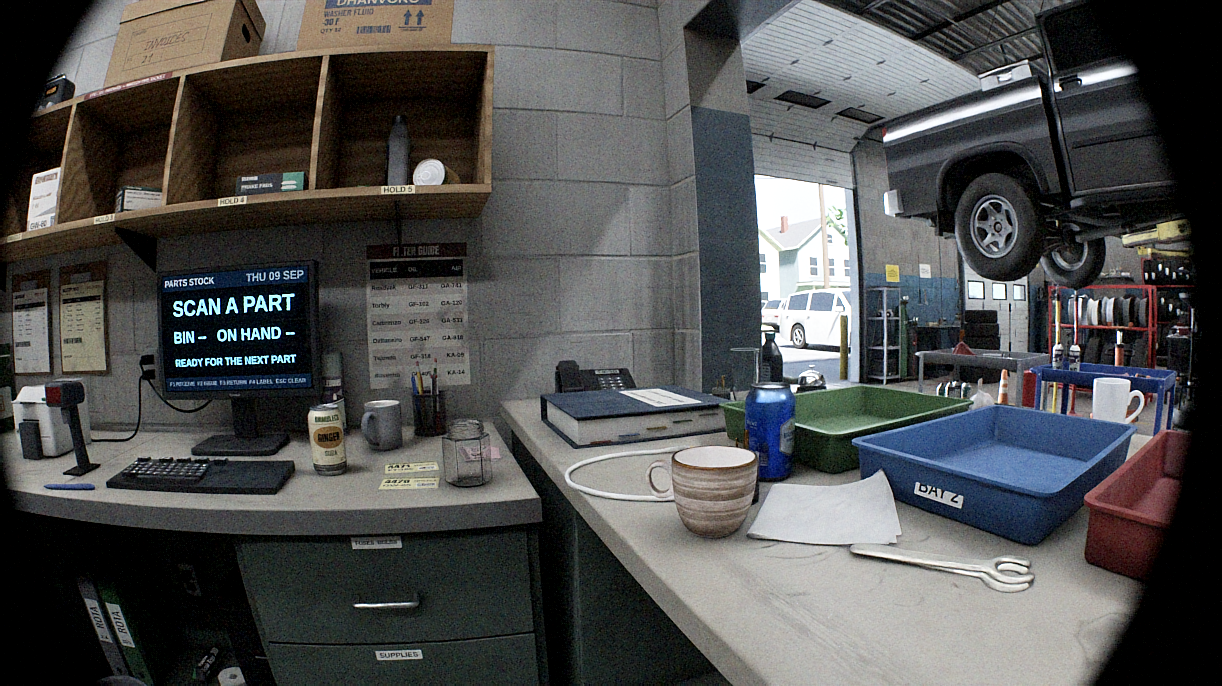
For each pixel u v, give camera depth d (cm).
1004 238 302.7
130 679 77.2
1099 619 20.7
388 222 129.5
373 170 126.6
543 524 105.8
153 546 108.1
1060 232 311.1
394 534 75.5
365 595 74.2
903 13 459.8
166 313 95.2
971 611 28.4
